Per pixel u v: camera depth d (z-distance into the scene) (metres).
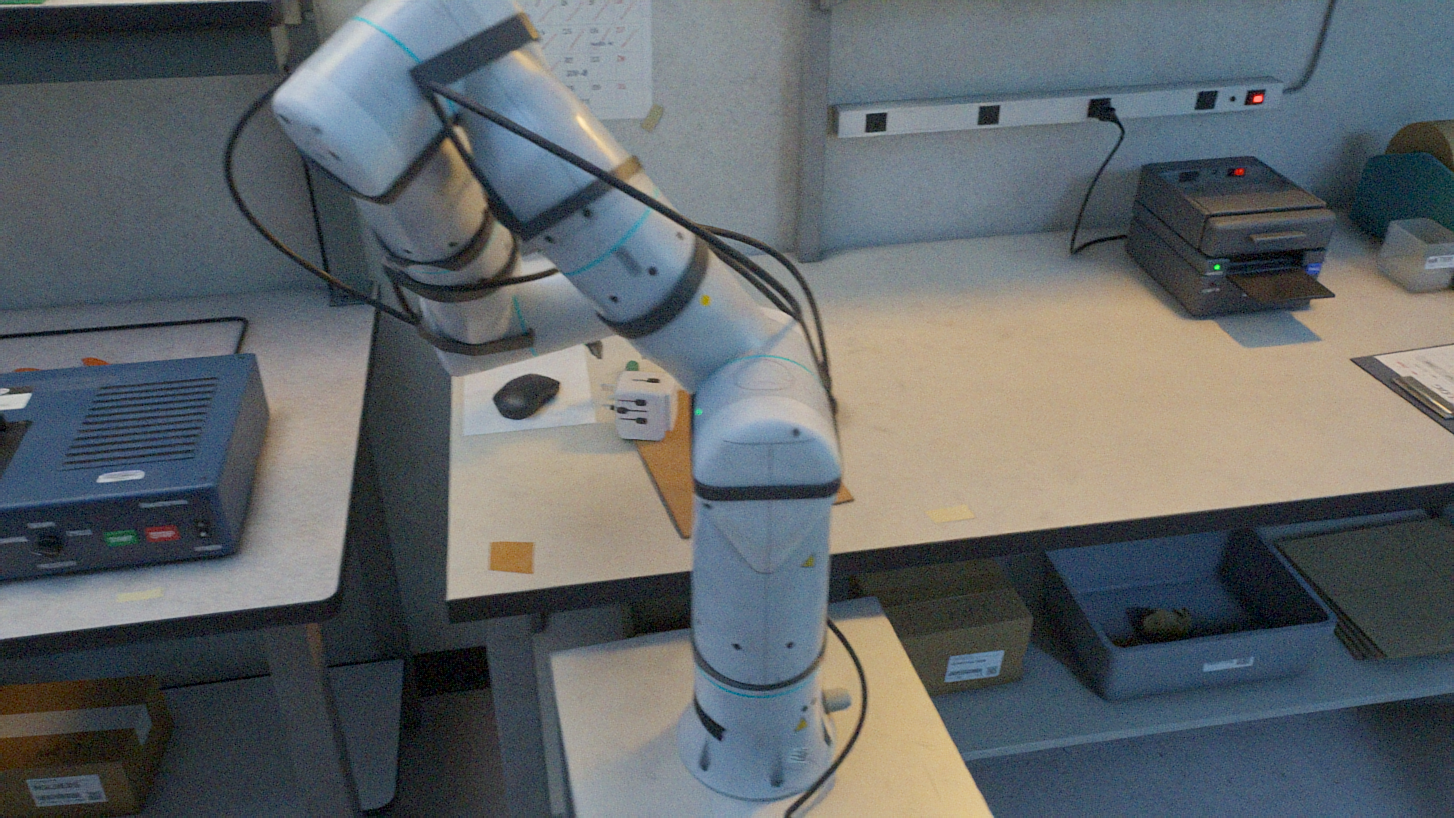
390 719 2.045
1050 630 2.229
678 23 1.763
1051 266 1.935
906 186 1.971
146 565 1.311
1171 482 1.442
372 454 1.971
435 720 2.305
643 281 0.944
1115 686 2.055
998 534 1.358
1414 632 2.180
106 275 1.810
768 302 1.830
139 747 1.891
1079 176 2.020
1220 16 1.914
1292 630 2.032
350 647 2.274
